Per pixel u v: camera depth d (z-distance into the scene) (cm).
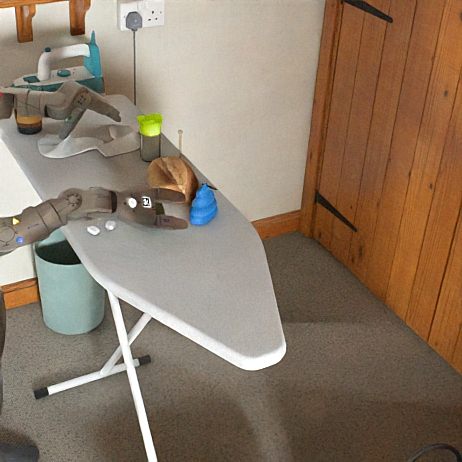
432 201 264.0
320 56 297.3
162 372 266.1
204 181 195.6
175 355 273.1
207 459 237.6
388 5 261.2
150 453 212.9
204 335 150.3
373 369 272.8
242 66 285.8
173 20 263.5
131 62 263.9
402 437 248.8
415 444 246.8
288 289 306.1
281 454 240.7
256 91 294.3
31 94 189.9
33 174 193.8
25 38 241.0
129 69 264.8
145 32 260.9
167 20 262.5
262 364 146.6
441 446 182.6
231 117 294.8
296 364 272.8
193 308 156.2
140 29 259.5
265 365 147.2
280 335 151.2
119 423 247.1
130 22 250.3
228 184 310.3
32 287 288.2
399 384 267.6
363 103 284.2
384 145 279.2
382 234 291.7
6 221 152.7
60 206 155.7
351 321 292.8
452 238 259.9
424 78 254.1
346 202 307.1
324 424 251.4
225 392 260.3
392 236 286.8
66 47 226.0
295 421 251.7
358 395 262.4
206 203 178.6
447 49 242.5
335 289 307.7
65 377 261.8
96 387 258.9
